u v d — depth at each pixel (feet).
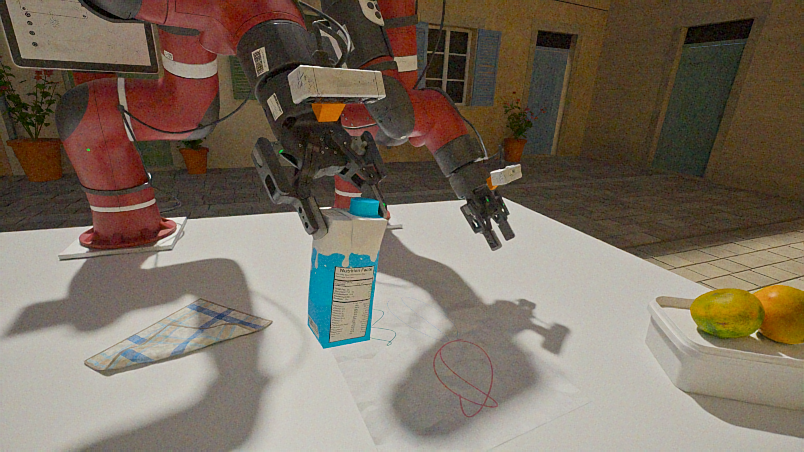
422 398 1.622
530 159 24.702
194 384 1.651
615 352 1.970
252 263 2.810
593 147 26.024
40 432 1.399
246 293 2.398
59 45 2.544
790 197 16.731
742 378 1.630
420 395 1.638
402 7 2.500
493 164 22.369
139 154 2.758
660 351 1.885
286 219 3.787
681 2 20.069
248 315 2.149
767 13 16.820
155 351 1.788
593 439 1.458
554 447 1.419
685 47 20.411
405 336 2.032
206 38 1.322
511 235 2.447
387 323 2.141
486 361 1.864
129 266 2.691
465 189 2.314
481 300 2.422
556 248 3.316
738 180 18.458
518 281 2.692
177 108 2.658
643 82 22.366
